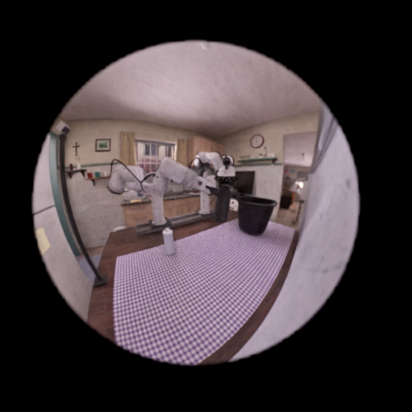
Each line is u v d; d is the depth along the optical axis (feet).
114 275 1.061
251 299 0.825
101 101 2.302
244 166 6.301
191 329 0.574
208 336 0.506
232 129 6.002
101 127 3.536
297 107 2.431
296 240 1.775
